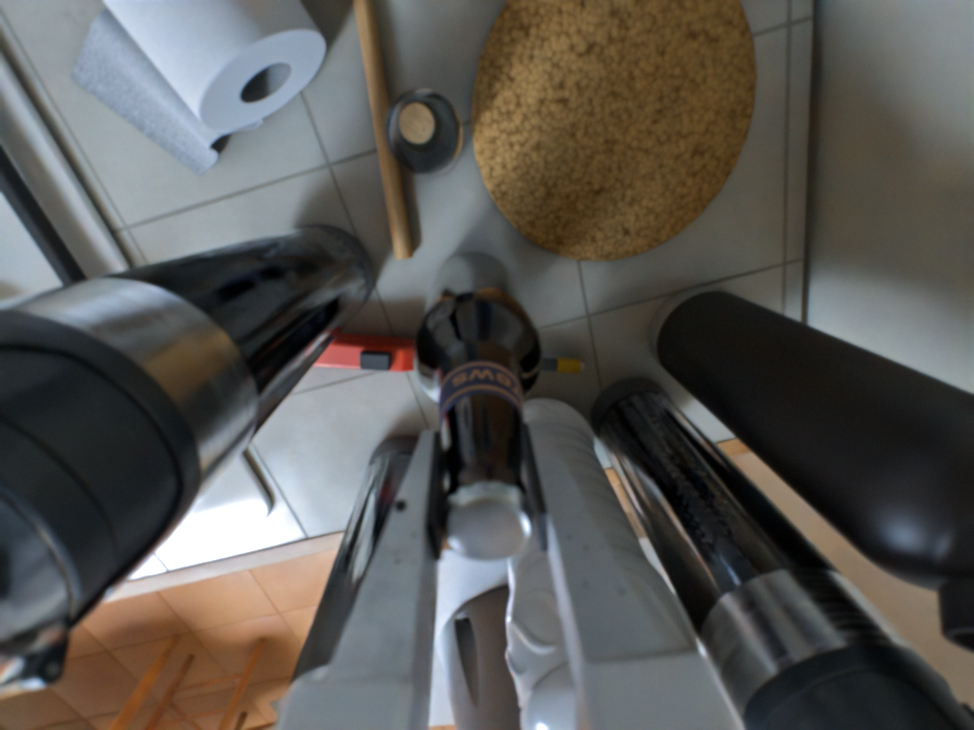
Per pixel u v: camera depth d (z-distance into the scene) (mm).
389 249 301
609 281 315
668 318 308
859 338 296
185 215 288
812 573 171
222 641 1796
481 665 494
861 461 155
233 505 379
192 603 1699
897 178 241
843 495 160
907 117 228
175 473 98
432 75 260
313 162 278
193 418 104
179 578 420
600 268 311
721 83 257
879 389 166
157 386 97
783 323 233
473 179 285
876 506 148
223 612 1725
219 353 120
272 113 266
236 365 125
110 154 272
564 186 278
